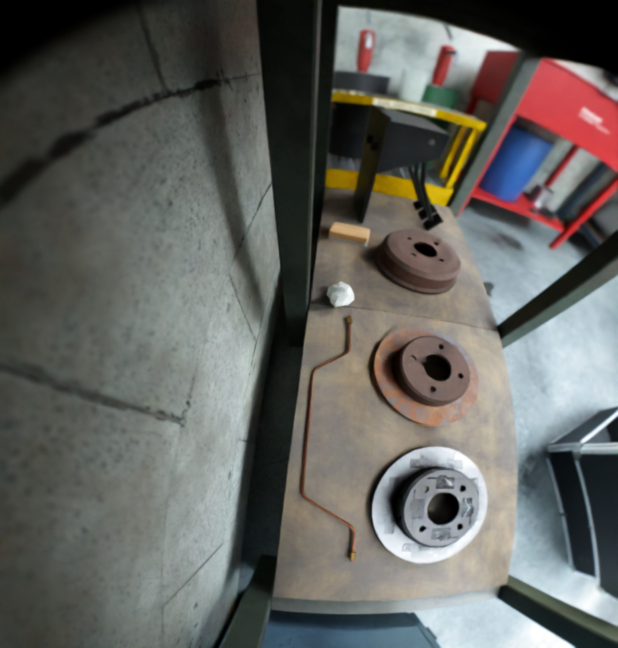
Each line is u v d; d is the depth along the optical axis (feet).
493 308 2.569
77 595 0.273
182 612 0.676
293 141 0.579
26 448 0.240
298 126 0.522
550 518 1.749
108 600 0.348
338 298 1.612
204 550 0.963
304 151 0.617
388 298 1.753
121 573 0.416
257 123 0.773
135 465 0.522
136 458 0.527
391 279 1.795
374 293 1.766
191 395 0.814
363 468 1.359
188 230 0.589
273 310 2.171
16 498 0.212
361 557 1.187
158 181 0.395
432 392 1.375
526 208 2.847
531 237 3.272
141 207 0.382
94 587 0.322
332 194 2.279
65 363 0.308
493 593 1.099
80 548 0.316
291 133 0.549
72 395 0.332
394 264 1.686
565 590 1.431
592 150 1.214
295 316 1.788
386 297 1.756
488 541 1.186
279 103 0.440
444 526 1.123
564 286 1.016
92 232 0.292
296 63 0.308
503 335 1.639
